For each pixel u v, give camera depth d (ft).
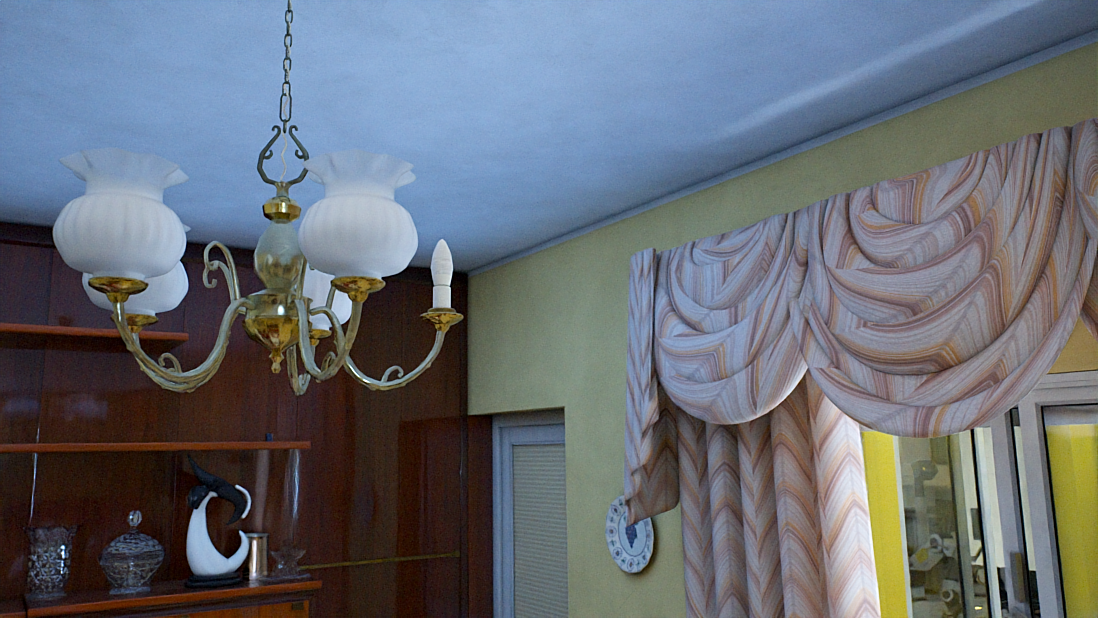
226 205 9.357
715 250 7.576
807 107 6.908
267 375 11.210
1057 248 4.994
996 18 5.510
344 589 11.338
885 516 7.664
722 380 7.047
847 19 5.492
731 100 6.744
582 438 10.211
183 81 6.243
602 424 9.901
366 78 6.243
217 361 3.729
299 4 5.201
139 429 10.293
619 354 9.735
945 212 5.673
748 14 5.408
